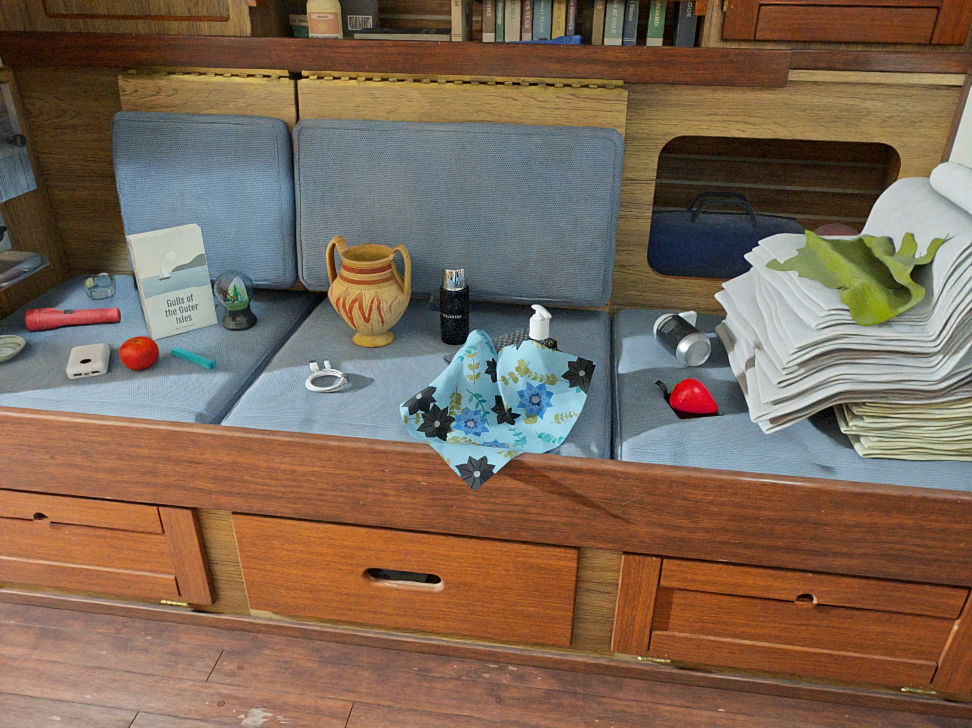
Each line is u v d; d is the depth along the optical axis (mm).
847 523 1085
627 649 1282
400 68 1456
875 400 1117
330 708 1266
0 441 1239
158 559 1346
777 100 1435
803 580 1160
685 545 1145
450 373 1186
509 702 1279
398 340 1478
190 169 1496
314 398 1283
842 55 1357
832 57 1361
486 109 1453
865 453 1137
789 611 1201
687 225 1664
